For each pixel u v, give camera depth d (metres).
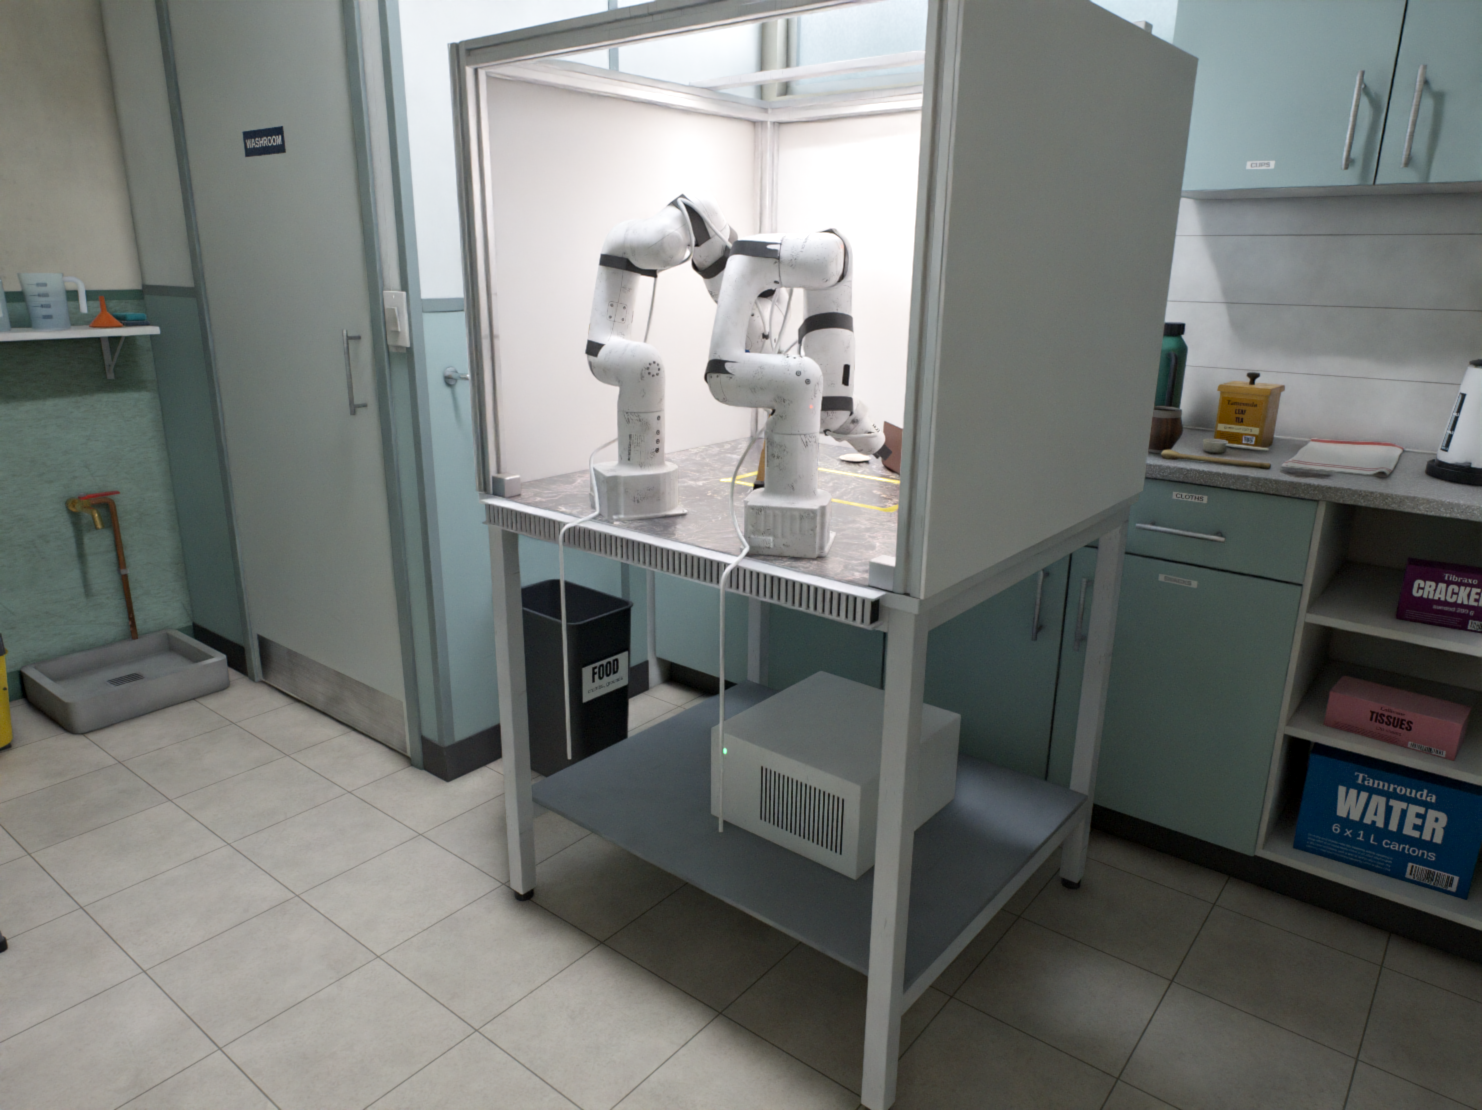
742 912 2.050
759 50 2.959
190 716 2.892
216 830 2.322
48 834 2.299
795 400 1.434
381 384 2.332
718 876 1.778
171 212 2.826
